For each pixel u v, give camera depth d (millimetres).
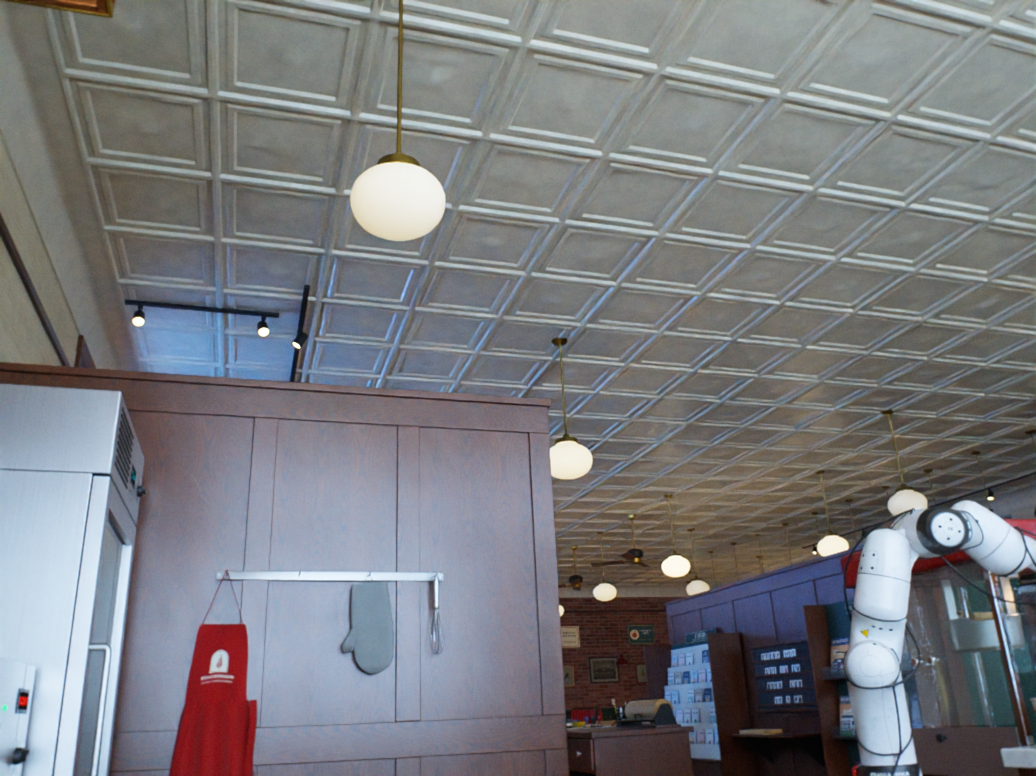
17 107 3474
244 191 4298
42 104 3566
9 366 2996
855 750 5831
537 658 3207
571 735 5388
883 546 1832
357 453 3290
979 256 5256
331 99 3678
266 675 2904
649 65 3562
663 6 3270
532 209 4555
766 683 6892
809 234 4940
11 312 3778
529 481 3463
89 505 2215
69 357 4993
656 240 4894
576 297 5563
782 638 6785
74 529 2182
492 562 3292
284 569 3051
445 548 3257
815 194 4545
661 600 18955
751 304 5763
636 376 6933
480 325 5902
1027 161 4331
